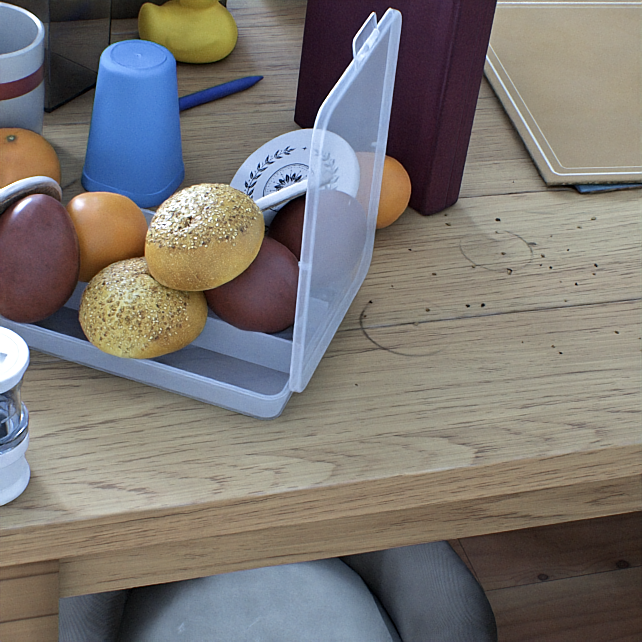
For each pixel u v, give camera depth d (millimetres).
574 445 926
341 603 1724
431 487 904
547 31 1325
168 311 904
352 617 1711
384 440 911
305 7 1331
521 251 1079
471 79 1042
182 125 1160
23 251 894
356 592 1744
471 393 953
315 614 1707
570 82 1259
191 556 963
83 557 935
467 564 1857
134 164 1051
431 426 925
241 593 1720
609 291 1053
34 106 1067
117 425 896
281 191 944
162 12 1211
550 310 1029
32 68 1047
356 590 1746
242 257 891
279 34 1288
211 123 1166
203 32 1212
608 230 1111
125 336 898
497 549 1881
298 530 977
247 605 1709
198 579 1728
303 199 959
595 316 1029
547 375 975
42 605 922
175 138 1067
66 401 907
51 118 1147
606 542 1911
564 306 1035
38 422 891
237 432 903
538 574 1856
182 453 884
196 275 888
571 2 1374
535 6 1360
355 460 895
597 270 1071
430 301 1022
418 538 1017
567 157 1166
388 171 1043
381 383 951
